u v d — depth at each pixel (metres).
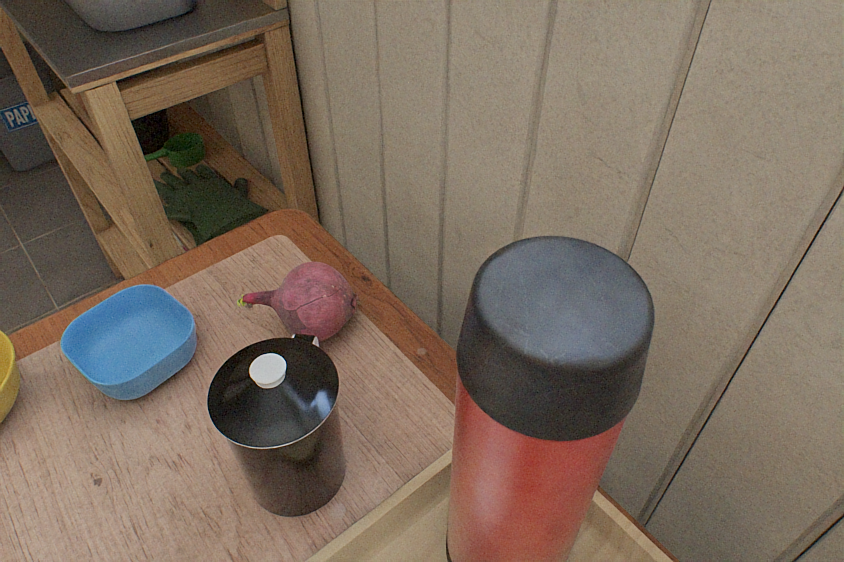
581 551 0.475
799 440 0.495
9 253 1.730
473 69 0.594
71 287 1.643
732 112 0.414
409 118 0.718
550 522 0.342
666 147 0.466
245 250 0.704
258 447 0.407
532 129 0.574
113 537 0.484
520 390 0.263
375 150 0.815
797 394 0.476
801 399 0.475
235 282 0.670
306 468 0.448
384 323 0.633
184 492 0.509
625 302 0.270
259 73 0.852
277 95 0.882
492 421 0.288
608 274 0.282
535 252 0.291
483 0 0.543
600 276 0.281
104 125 0.750
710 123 0.430
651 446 0.646
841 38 0.346
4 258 1.717
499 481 0.319
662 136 0.470
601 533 0.481
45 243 1.758
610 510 0.478
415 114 0.705
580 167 0.544
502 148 0.614
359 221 0.956
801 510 0.527
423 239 0.824
